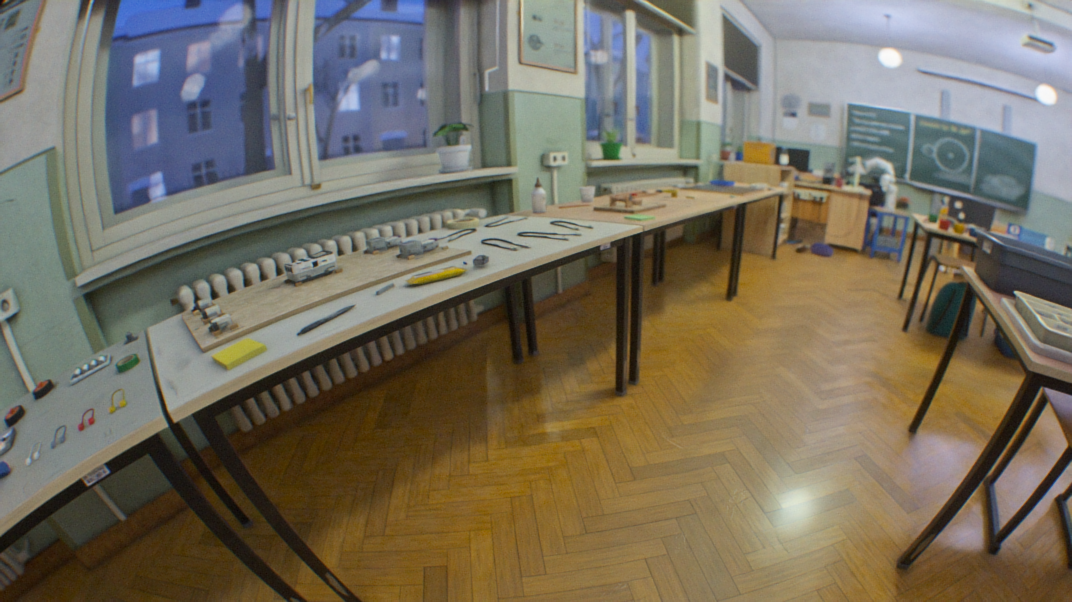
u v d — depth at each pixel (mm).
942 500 1036
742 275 3132
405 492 1171
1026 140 3446
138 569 662
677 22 2675
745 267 3339
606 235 1198
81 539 561
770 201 3455
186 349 563
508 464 1308
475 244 1134
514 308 1769
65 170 474
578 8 1767
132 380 455
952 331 1144
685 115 3474
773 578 889
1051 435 1210
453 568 933
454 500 1155
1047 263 700
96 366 488
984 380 1669
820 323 2307
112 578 579
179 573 716
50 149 339
